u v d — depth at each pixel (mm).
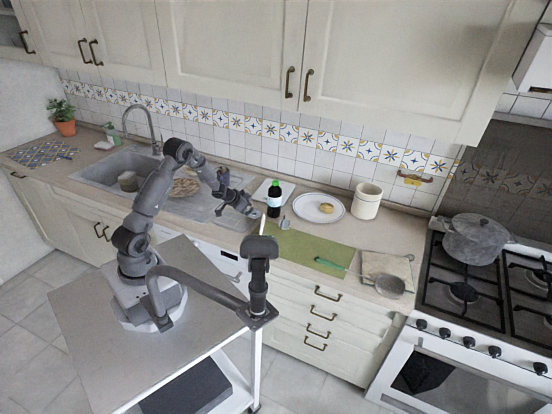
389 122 1102
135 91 1956
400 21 929
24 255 2366
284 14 1058
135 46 1377
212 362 1557
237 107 1710
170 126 1994
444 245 1371
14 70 1940
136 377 925
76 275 2366
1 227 2160
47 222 2219
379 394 1612
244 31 1140
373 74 1039
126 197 1653
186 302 1137
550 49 725
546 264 1377
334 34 1026
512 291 1254
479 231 1261
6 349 1902
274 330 1736
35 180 1939
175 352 989
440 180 1463
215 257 1543
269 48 1136
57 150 2045
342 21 992
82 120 2335
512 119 1175
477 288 1261
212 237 1435
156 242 1732
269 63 1167
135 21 1308
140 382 915
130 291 958
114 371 937
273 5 1051
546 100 1139
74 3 1385
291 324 1617
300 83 1168
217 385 1472
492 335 1098
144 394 912
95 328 1046
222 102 1732
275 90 1218
